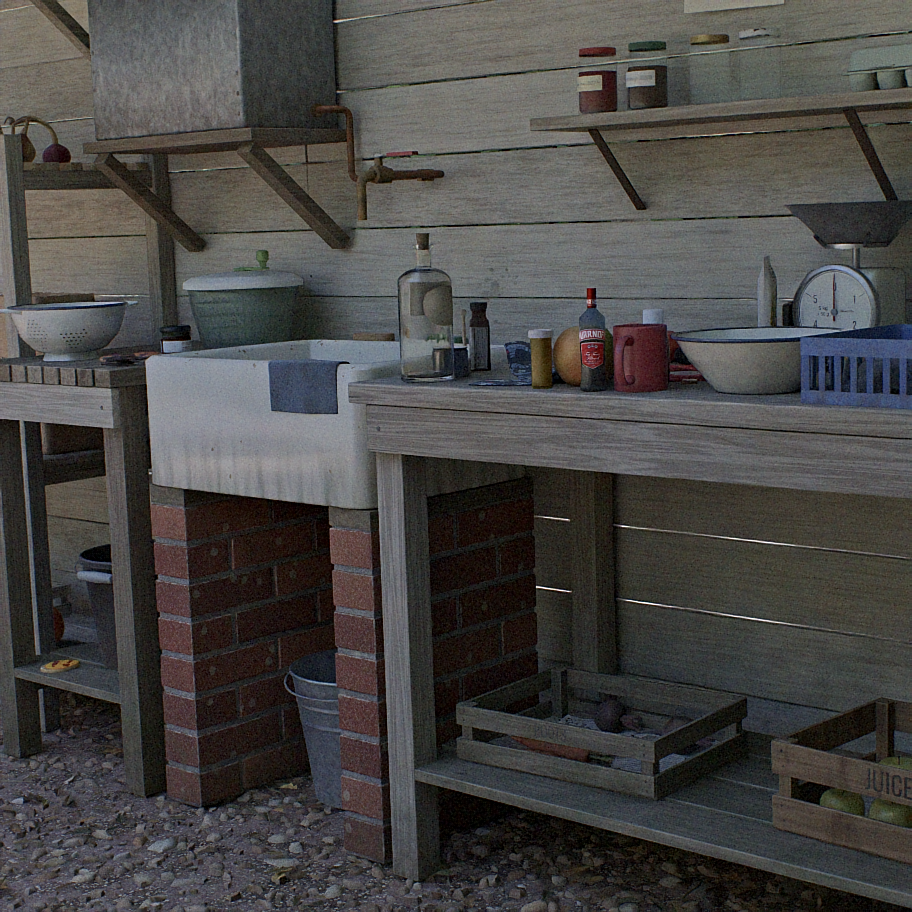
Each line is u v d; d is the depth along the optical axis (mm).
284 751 3546
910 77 2685
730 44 3054
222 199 3998
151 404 3316
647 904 2868
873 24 2869
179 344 3638
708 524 3212
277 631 3509
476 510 3183
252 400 3121
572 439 2606
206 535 3352
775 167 3024
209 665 3380
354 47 3659
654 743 2729
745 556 3169
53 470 3925
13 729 3760
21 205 3809
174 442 3284
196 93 3585
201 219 4056
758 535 3142
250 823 3320
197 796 3391
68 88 4326
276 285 3652
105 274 4324
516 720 2897
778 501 3105
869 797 2709
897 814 2494
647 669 3349
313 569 3573
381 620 3012
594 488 3280
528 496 3299
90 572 3627
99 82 3793
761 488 3126
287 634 3536
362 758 3062
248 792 3479
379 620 3008
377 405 2872
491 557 3223
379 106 3633
